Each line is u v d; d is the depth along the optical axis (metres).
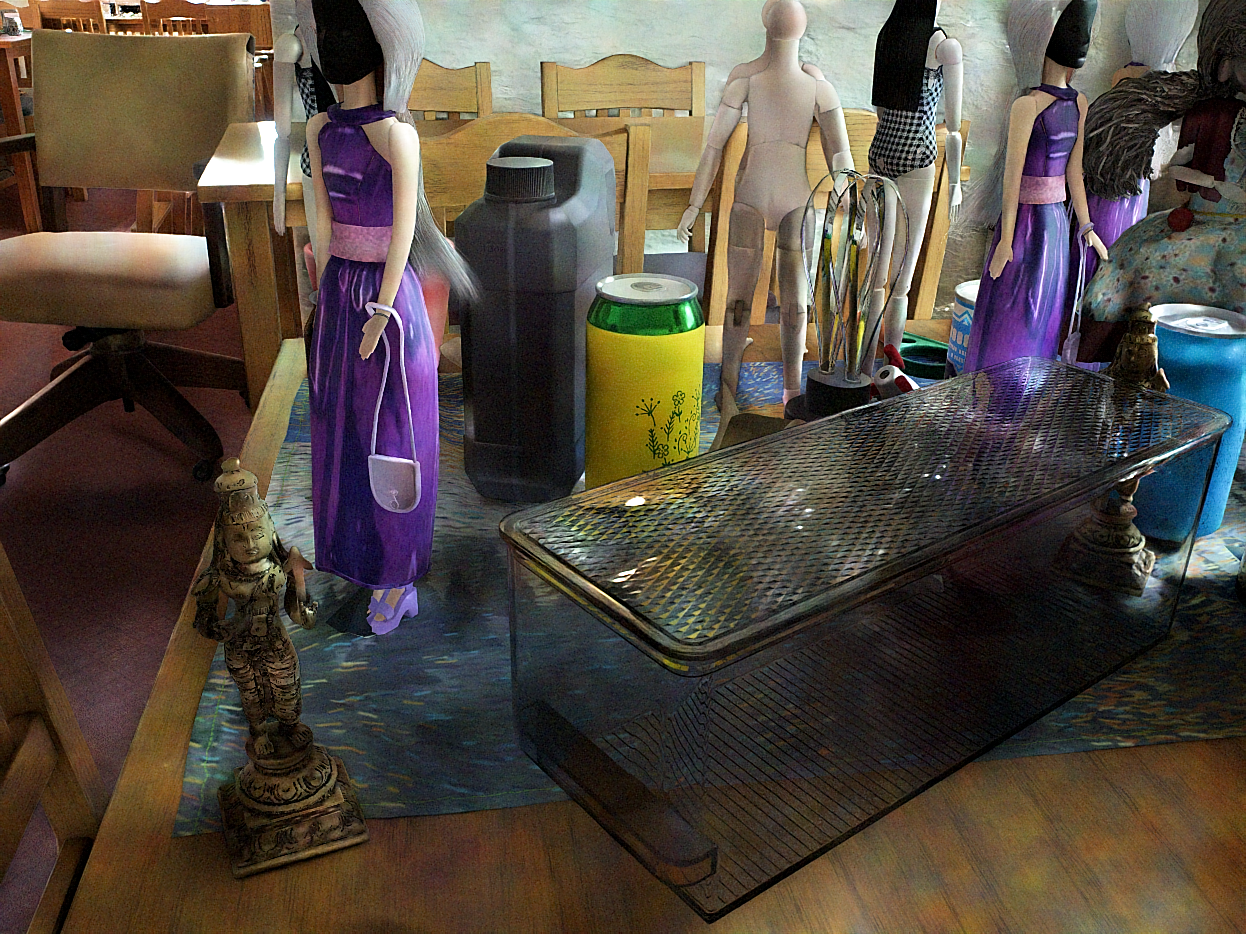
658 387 0.524
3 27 4.543
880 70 0.725
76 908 0.367
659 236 2.951
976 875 0.388
